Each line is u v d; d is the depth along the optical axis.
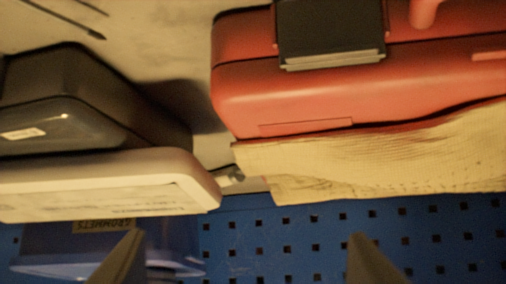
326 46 0.296
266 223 0.734
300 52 0.291
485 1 0.297
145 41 0.363
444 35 0.295
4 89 0.364
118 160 0.393
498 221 0.652
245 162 0.386
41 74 0.355
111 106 0.385
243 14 0.326
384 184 0.358
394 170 0.345
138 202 0.444
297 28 0.303
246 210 0.748
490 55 0.281
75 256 0.570
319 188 0.424
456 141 0.326
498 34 0.290
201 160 0.614
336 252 0.696
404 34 0.300
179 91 0.439
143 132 0.423
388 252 0.678
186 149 0.491
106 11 0.327
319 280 0.736
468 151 0.329
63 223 0.596
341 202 0.715
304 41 0.300
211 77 0.323
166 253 0.557
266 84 0.307
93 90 0.366
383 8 0.302
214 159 0.611
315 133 0.361
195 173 0.403
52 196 0.420
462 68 0.288
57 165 0.400
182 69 0.403
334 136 0.350
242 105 0.317
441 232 0.667
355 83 0.299
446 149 0.329
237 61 0.316
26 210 0.465
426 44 0.295
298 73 0.305
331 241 0.702
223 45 0.321
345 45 0.294
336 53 0.287
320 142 0.355
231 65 0.315
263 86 0.307
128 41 0.362
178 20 0.339
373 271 0.094
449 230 0.665
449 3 0.300
